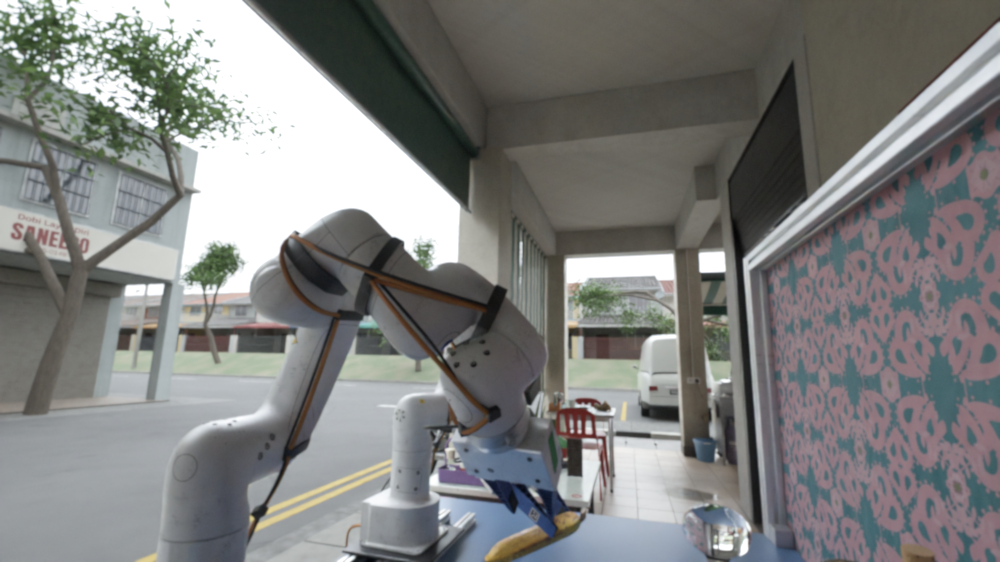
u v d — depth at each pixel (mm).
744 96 3113
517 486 674
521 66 3159
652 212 6129
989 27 1130
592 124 3392
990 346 407
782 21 2577
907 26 1459
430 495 890
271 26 1559
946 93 408
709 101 3175
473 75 3269
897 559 560
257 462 484
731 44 2900
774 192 2925
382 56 2259
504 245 3538
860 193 596
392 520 821
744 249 3803
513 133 3567
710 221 5252
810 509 832
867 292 613
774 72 2734
